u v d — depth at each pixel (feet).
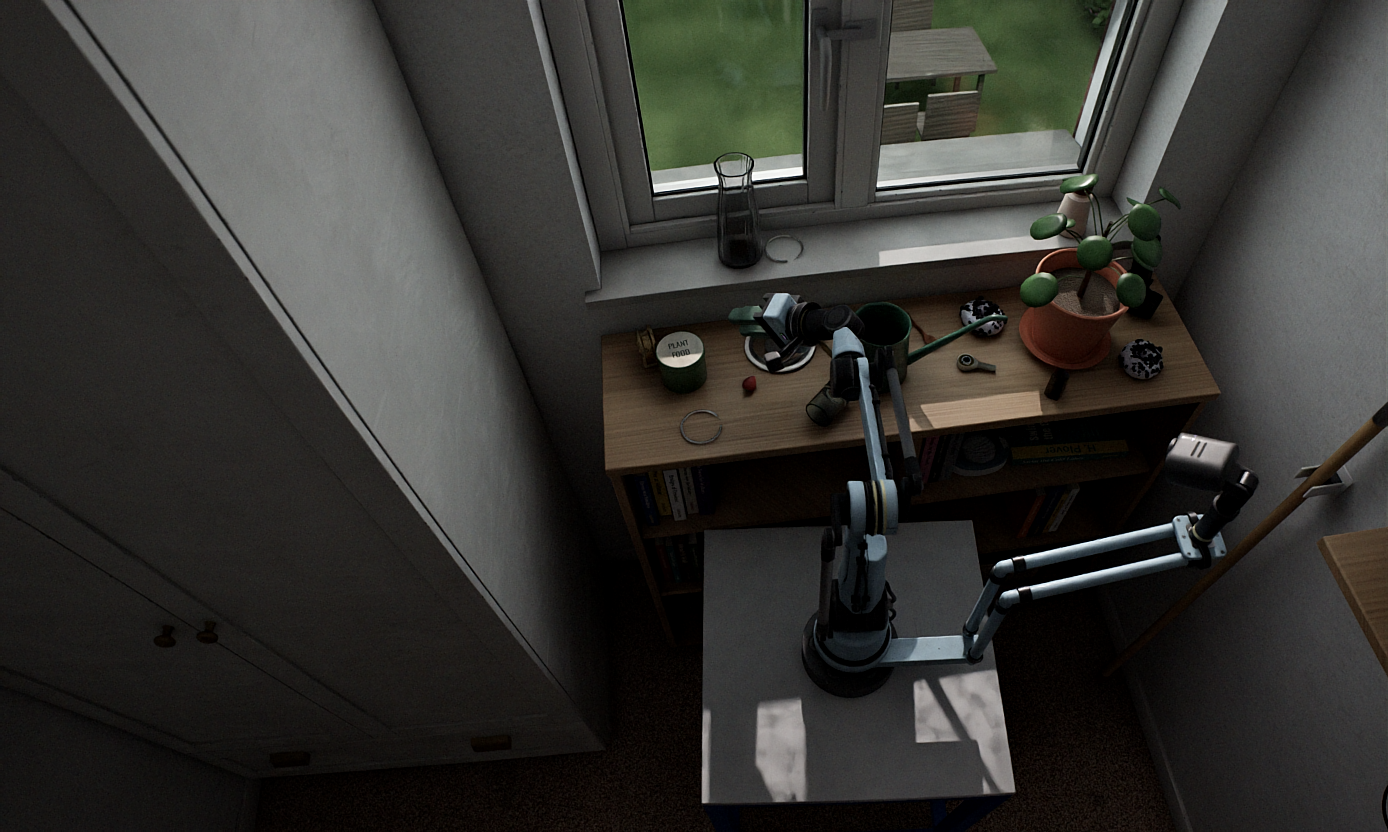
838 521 3.172
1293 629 4.570
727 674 4.481
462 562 3.689
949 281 5.131
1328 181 3.884
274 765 5.977
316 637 4.221
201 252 2.036
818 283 5.039
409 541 3.408
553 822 6.508
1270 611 4.776
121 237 1.989
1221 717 5.416
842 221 5.066
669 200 4.863
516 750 6.425
